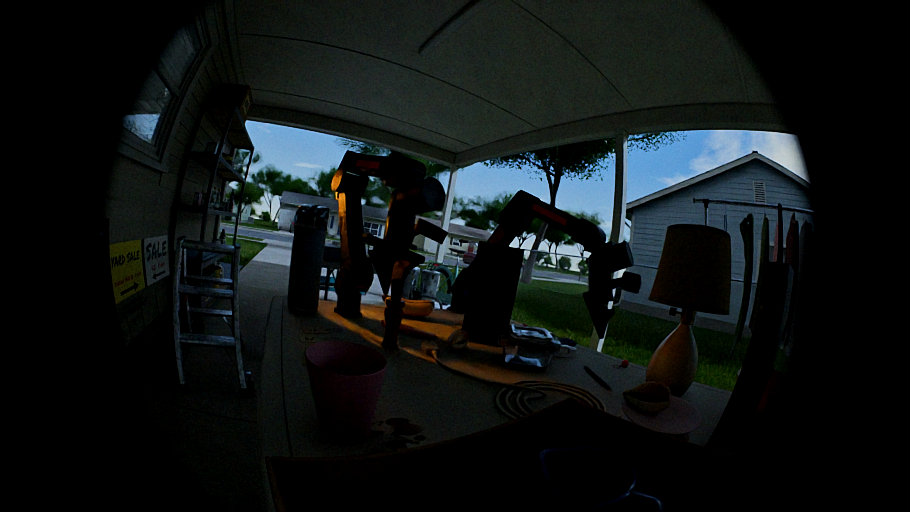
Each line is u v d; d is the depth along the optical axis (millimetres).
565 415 252
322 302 740
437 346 588
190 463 386
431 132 3668
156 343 932
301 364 361
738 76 771
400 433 262
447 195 4485
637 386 260
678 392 343
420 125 3461
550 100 2279
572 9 1060
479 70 2029
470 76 2149
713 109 1249
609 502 82
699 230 342
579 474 141
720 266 311
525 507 113
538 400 387
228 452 595
